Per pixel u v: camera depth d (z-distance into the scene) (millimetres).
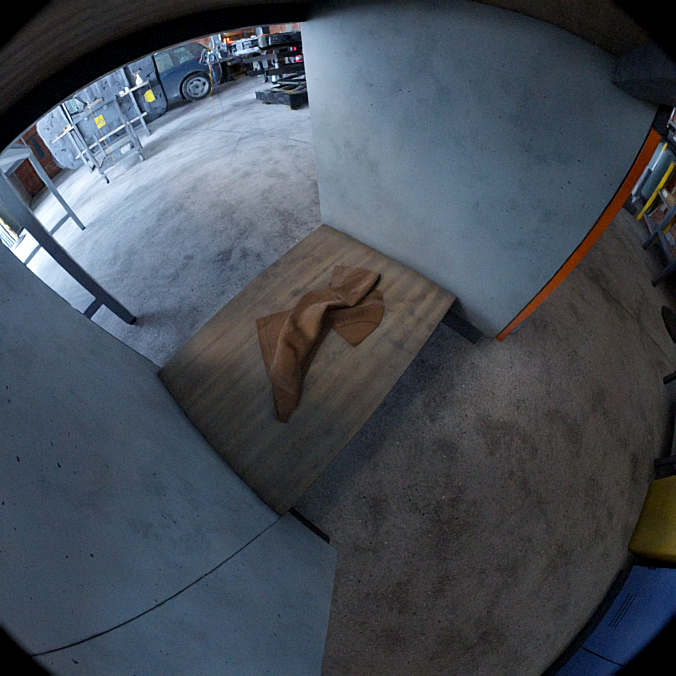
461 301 664
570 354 721
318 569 325
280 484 478
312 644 136
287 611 178
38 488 85
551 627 259
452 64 230
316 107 461
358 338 617
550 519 484
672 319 680
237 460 502
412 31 208
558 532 455
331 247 763
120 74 1478
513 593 389
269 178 1285
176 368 608
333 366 591
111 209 1419
